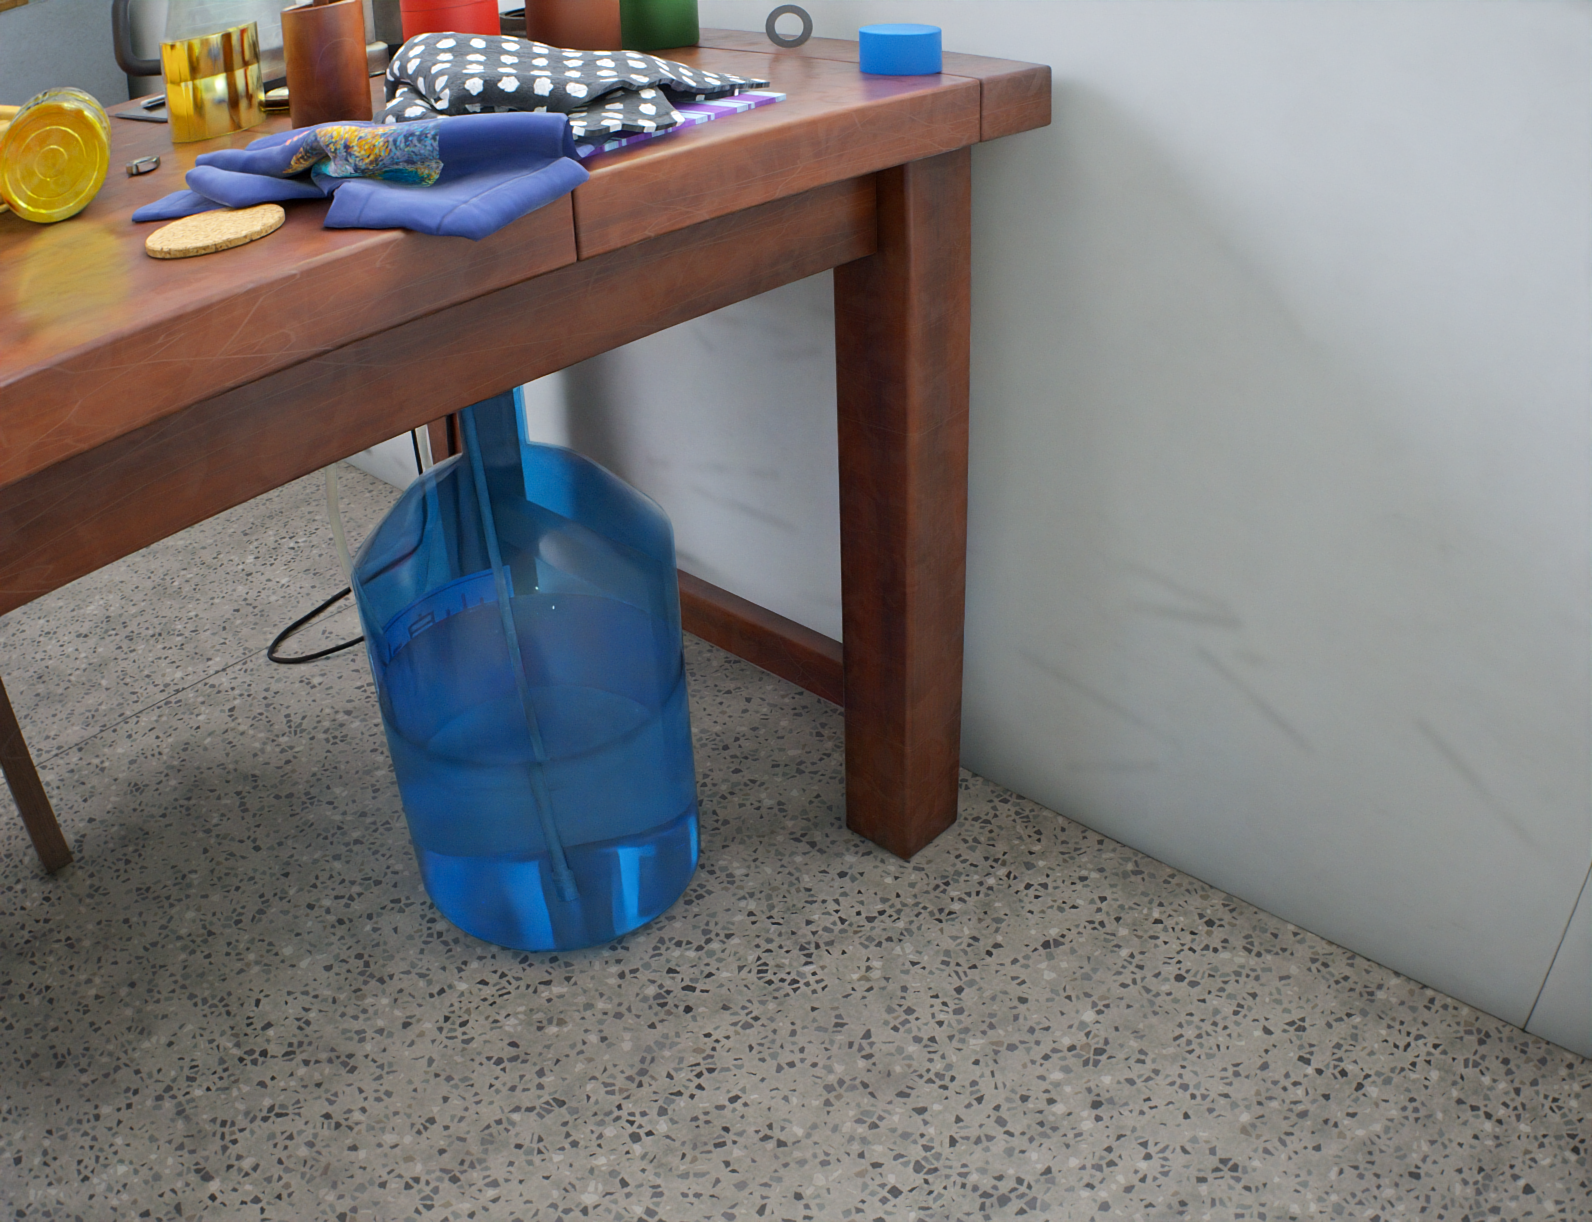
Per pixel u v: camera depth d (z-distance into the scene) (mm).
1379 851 1129
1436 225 887
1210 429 1095
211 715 1582
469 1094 1100
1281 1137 1018
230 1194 992
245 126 987
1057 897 1286
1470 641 996
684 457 1572
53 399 561
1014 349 1200
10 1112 1041
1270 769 1183
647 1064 1130
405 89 813
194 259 666
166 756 1512
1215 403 1082
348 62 900
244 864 1352
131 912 1283
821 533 1467
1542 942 1035
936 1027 1155
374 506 2036
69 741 1538
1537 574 933
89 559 670
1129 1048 1119
